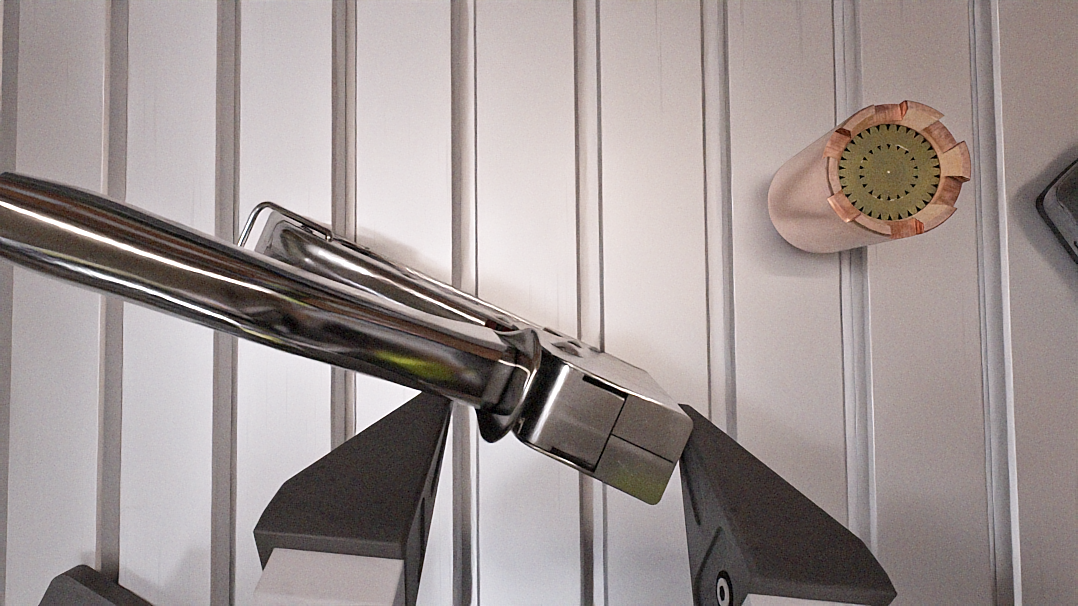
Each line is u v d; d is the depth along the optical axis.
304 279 0.110
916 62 0.220
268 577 0.093
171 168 0.242
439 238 0.232
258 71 0.240
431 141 0.234
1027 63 0.217
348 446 0.120
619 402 0.133
